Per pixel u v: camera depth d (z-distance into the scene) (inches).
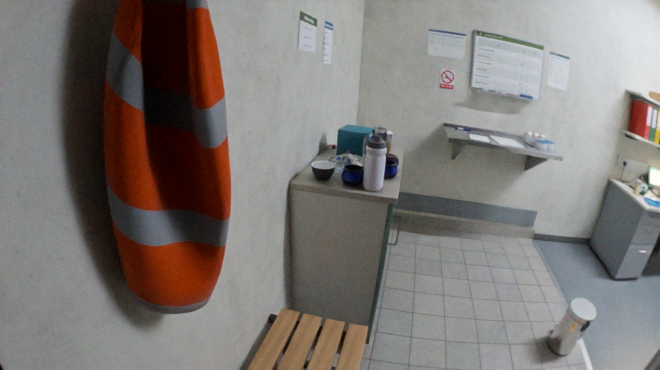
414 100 93.01
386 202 42.89
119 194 12.55
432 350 55.64
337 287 50.42
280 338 38.59
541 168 88.91
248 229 34.51
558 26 71.54
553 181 89.00
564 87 77.78
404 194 103.57
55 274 10.65
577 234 91.99
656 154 70.61
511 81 82.36
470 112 89.72
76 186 12.34
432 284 76.52
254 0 27.21
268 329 44.05
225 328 30.53
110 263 15.06
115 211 13.04
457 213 101.12
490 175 94.63
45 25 7.99
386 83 93.33
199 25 11.21
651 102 61.85
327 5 50.78
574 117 79.91
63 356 9.85
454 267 83.50
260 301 40.04
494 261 85.73
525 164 90.12
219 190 15.57
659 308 46.60
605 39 66.43
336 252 47.91
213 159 14.55
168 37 13.35
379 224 44.41
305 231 47.94
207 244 17.44
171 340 21.06
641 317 48.03
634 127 68.87
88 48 11.42
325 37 52.58
